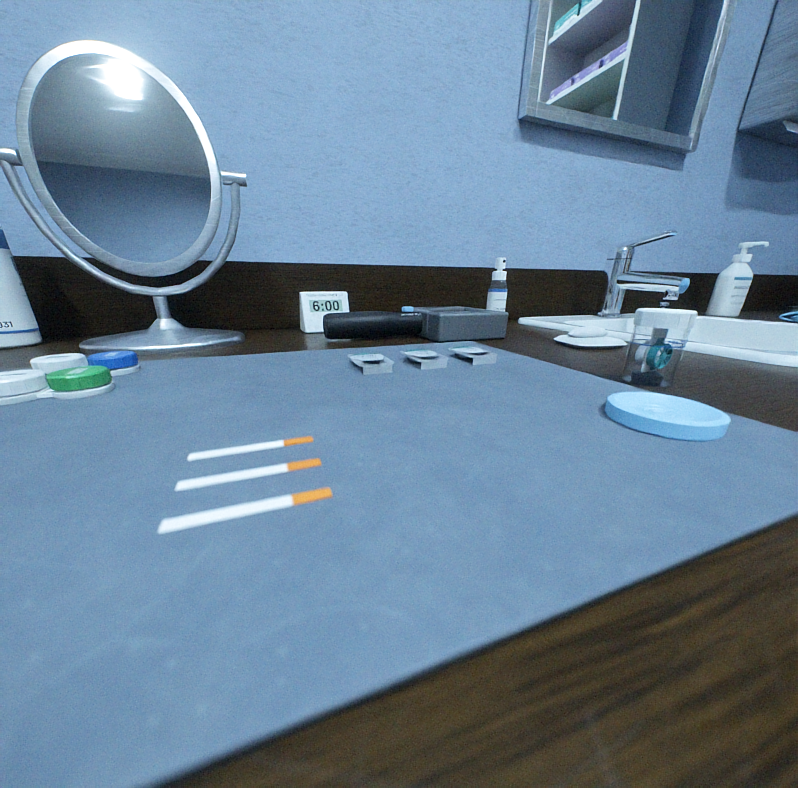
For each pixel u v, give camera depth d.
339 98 0.484
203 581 0.080
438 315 0.409
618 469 0.129
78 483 0.118
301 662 0.063
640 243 0.599
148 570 0.083
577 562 0.086
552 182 0.646
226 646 0.066
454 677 0.064
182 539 0.093
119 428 0.162
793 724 0.058
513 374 0.262
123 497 0.110
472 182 0.592
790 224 0.944
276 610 0.073
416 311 0.457
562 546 0.091
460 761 0.053
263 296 0.519
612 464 0.132
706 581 0.085
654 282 0.580
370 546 0.091
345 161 0.513
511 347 0.395
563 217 0.680
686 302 0.871
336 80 0.476
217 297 0.497
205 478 0.121
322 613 0.072
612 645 0.070
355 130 0.504
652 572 0.084
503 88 0.558
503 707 0.060
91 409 0.186
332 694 0.058
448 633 0.068
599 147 0.656
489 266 0.659
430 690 0.062
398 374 0.260
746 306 0.969
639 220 0.751
